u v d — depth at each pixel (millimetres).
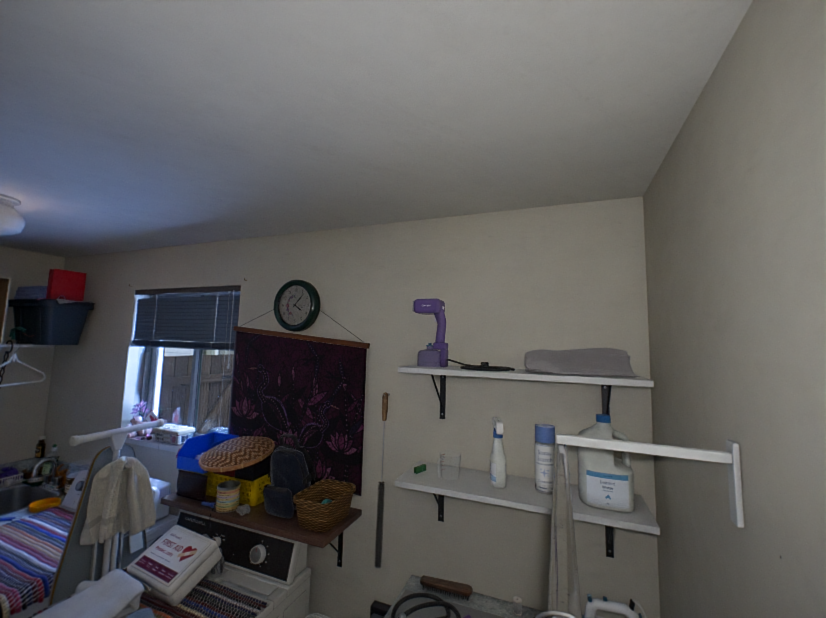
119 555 1587
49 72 791
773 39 534
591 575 1290
